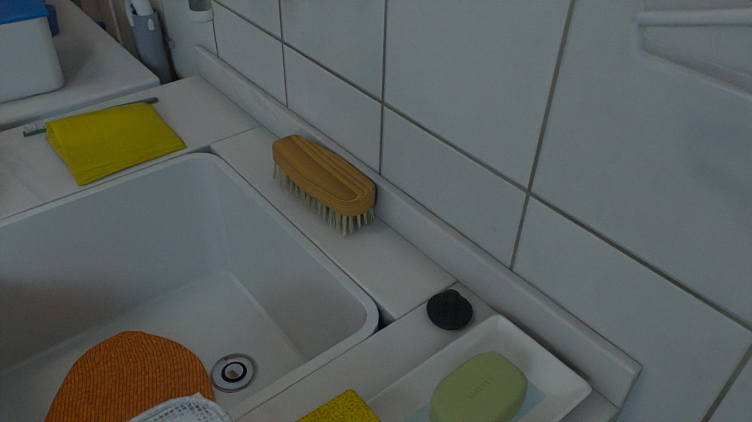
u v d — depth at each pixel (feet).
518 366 1.786
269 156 2.662
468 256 1.975
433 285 2.064
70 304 2.644
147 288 2.875
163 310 2.889
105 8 4.361
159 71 3.561
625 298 1.591
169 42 3.486
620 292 1.596
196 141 2.745
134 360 2.628
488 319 1.855
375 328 1.930
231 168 2.595
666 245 1.430
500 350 1.830
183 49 3.443
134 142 2.683
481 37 1.637
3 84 2.994
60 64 3.405
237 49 2.878
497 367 1.664
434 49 1.801
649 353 1.598
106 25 4.513
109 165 2.550
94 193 2.448
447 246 2.047
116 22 3.949
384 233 2.271
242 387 2.556
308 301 2.387
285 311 2.653
